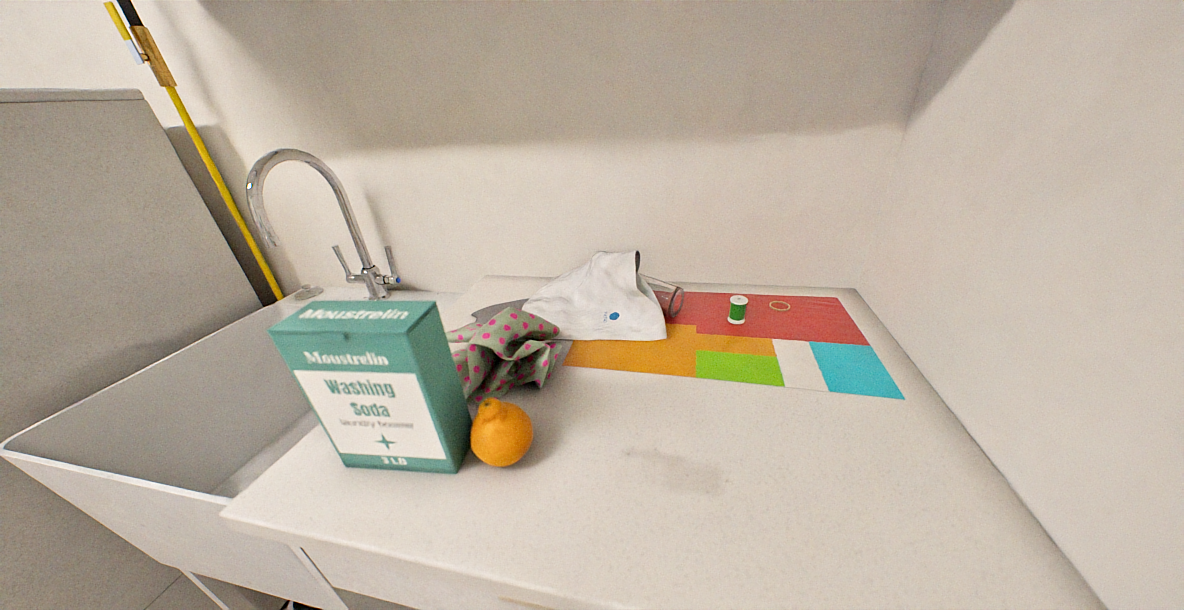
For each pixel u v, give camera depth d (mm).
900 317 597
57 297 704
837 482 397
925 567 324
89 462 693
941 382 495
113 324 775
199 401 846
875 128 625
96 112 736
